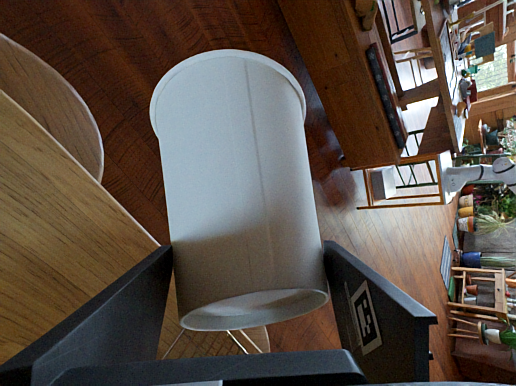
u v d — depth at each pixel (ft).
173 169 0.442
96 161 1.747
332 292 0.395
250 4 6.028
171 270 0.414
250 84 0.469
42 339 0.181
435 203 7.696
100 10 3.883
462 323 16.584
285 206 0.392
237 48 5.660
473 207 19.927
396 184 11.775
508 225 19.383
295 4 6.247
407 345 0.210
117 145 3.885
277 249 0.358
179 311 0.378
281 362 0.182
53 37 3.491
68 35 3.595
